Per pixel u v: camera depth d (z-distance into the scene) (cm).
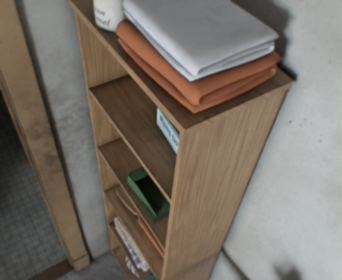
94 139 144.8
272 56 76.0
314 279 108.9
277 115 94.3
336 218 90.6
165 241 122.4
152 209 127.8
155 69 77.4
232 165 97.9
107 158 143.8
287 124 92.4
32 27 101.3
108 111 116.2
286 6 78.1
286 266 119.5
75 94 127.1
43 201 255.5
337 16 68.9
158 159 104.8
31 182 265.1
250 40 70.4
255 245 131.9
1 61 101.1
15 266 224.6
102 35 88.3
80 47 111.0
